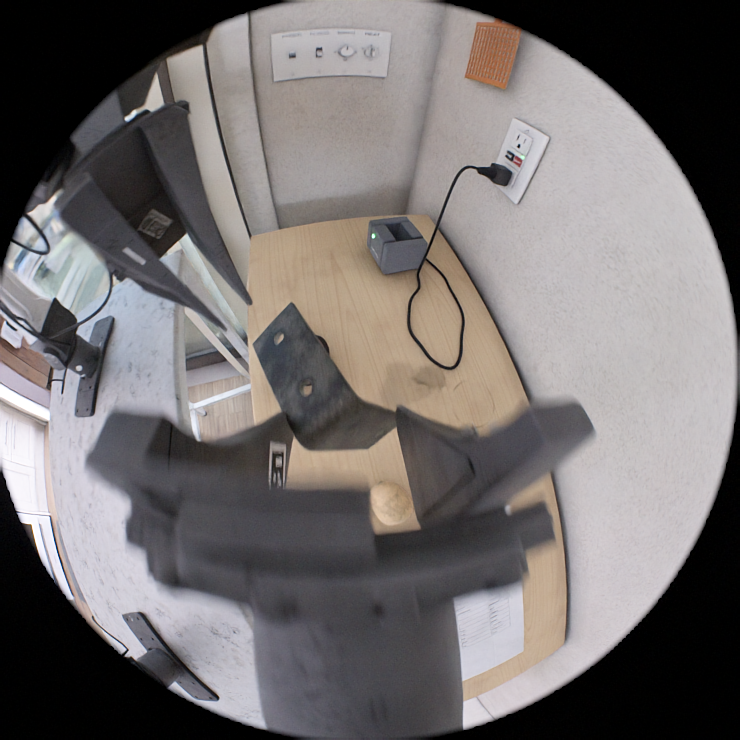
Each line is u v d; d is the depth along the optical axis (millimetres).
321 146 381
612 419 183
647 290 118
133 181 61
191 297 108
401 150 421
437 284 386
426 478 101
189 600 171
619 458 169
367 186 504
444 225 447
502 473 51
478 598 207
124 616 112
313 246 406
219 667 122
